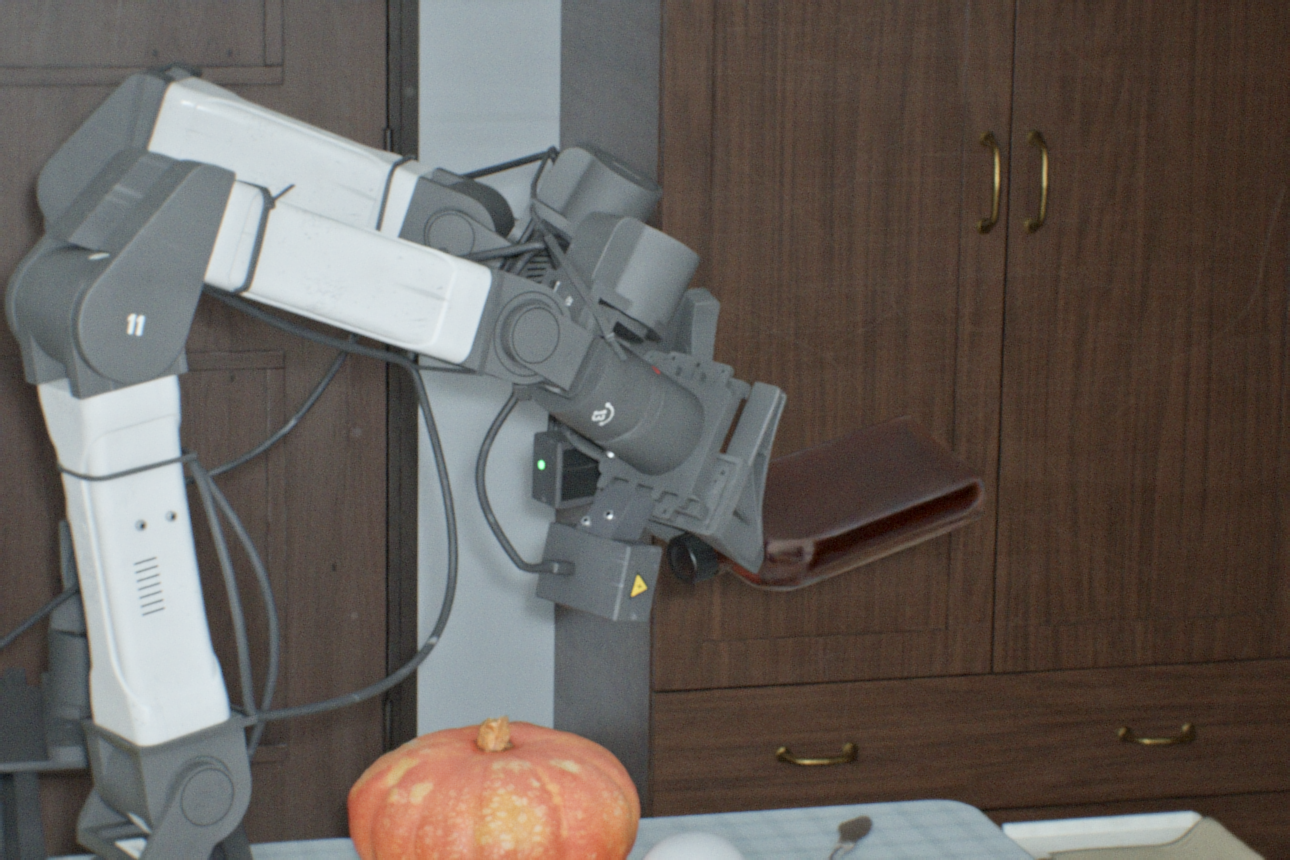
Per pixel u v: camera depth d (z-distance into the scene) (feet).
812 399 13.639
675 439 6.442
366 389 14.973
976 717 14.063
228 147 7.295
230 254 5.742
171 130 7.281
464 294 6.031
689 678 13.700
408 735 15.314
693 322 7.049
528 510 15.274
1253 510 14.242
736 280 13.460
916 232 13.619
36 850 6.797
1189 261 13.952
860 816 7.533
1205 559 14.227
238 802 5.925
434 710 15.338
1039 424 13.887
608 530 6.439
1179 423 14.078
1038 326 13.805
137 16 14.409
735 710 13.778
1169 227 13.900
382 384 14.988
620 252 6.278
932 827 7.475
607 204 7.172
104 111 7.255
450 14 14.756
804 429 13.654
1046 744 14.169
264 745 15.144
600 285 6.233
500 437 15.176
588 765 6.857
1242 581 14.291
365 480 15.050
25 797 7.150
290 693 15.146
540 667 15.430
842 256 13.557
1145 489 14.095
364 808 6.829
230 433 14.852
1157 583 14.191
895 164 13.542
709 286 13.436
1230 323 14.052
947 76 13.528
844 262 13.564
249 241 5.773
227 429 14.846
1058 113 13.680
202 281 5.668
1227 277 14.010
